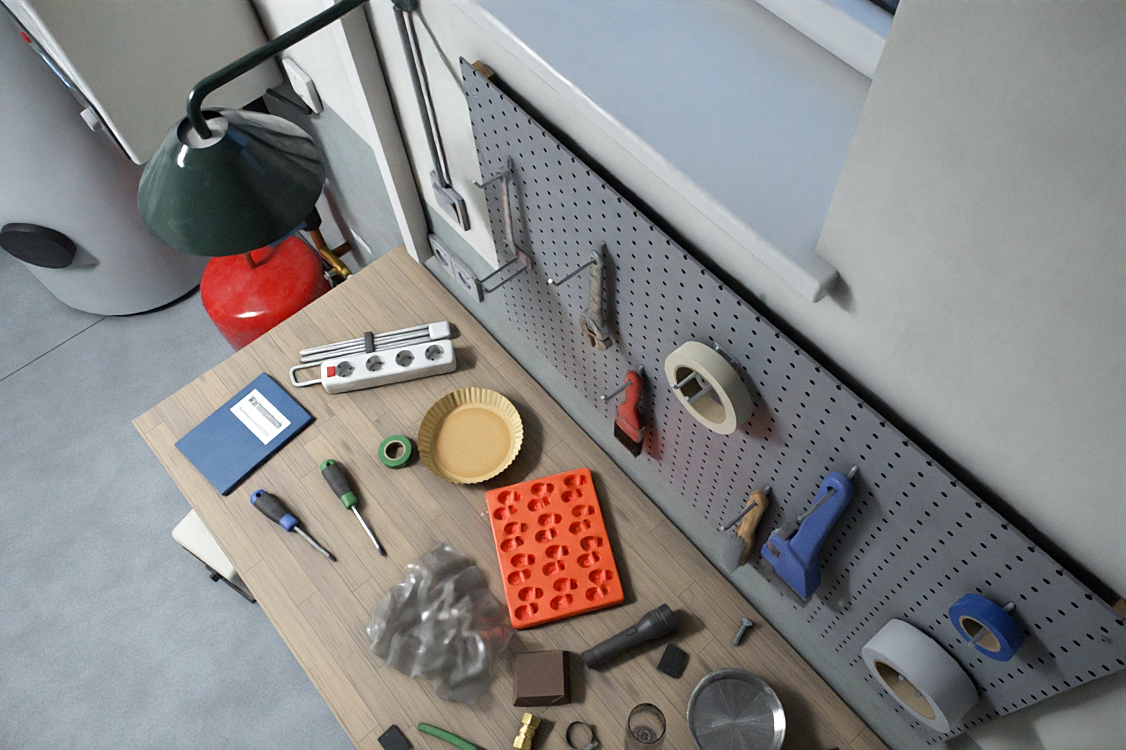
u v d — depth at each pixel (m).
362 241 2.319
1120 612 0.773
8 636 2.555
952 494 0.835
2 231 2.596
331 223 2.518
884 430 0.858
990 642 0.899
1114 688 0.875
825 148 0.870
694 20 0.961
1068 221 0.587
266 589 1.649
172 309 3.040
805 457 1.022
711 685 1.518
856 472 0.950
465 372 1.839
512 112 1.080
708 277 0.943
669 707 1.517
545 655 1.533
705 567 1.623
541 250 1.281
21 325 3.039
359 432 1.787
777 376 0.957
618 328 1.229
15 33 2.165
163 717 2.428
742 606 1.588
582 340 1.377
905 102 0.631
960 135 0.611
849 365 0.883
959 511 0.844
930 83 0.605
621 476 1.713
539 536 1.656
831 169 0.858
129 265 2.811
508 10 0.984
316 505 1.719
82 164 2.477
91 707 2.452
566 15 0.975
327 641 1.599
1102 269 0.590
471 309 1.890
